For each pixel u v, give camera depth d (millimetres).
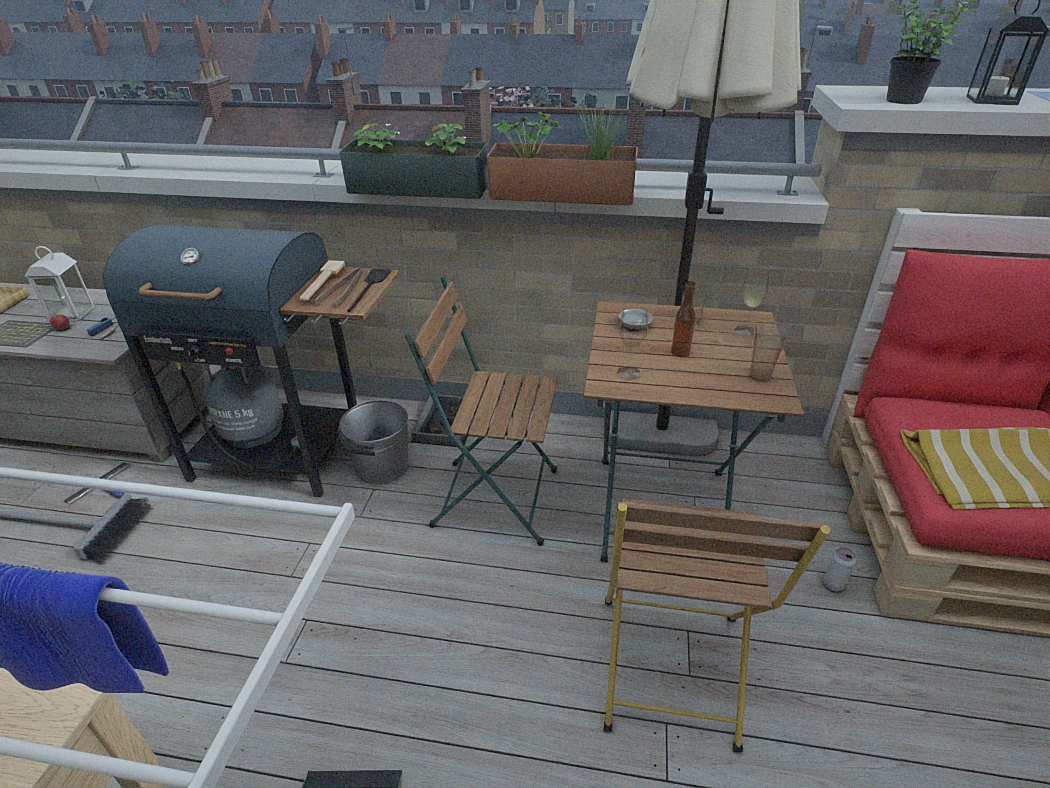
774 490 2452
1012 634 1934
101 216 2698
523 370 2781
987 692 1787
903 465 1967
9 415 2613
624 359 1913
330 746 1692
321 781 1617
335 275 2220
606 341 2000
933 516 1790
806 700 1776
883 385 2261
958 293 2026
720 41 1709
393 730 1724
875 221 2187
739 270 2365
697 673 1846
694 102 1835
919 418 2115
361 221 2510
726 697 1786
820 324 2431
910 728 1709
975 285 2006
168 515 2390
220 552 2240
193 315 2056
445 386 2896
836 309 2387
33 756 401
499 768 1641
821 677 1831
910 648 1901
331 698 1800
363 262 2612
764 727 1717
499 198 2236
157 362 2545
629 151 2216
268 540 2282
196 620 2015
